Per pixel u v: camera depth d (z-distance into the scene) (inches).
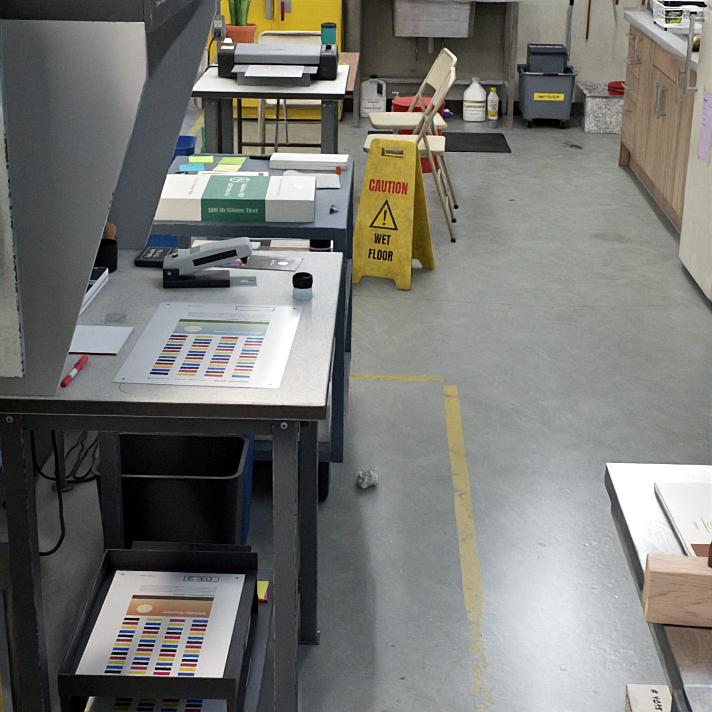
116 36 79.68
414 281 236.93
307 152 334.36
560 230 269.96
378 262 233.46
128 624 108.82
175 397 87.82
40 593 96.24
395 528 151.25
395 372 195.94
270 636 130.28
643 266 247.59
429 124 252.33
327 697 121.12
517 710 119.74
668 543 73.70
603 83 380.30
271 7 358.52
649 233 268.89
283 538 92.70
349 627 131.99
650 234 268.20
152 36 112.93
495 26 376.79
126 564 117.45
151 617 109.85
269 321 101.92
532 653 128.24
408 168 230.61
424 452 170.29
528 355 203.34
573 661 127.08
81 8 79.17
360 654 127.63
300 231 144.07
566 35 377.21
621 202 292.07
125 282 110.49
